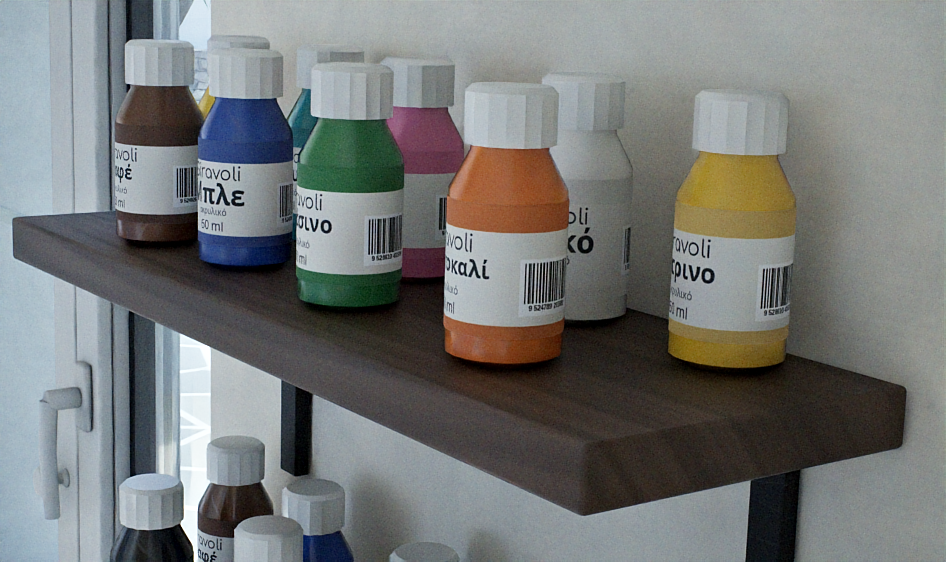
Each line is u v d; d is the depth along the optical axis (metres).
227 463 0.803
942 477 0.497
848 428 0.488
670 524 0.601
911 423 0.505
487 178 0.493
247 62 0.635
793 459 0.475
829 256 0.527
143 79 0.686
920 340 0.499
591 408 0.463
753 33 0.546
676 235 0.512
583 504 0.430
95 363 1.586
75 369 1.606
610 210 0.562
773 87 0.540
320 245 0.572
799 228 0.536
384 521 0.768
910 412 0.505
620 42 0.601
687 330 0.509
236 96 0.638
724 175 0.499
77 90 1.565
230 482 0.805
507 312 0.496
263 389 0.857
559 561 0.659
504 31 0.659
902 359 0.506
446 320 0.510
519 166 0.493
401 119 0.628
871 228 0.511
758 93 0.503
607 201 0.561
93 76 1.530
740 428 0.460
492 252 0.493
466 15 0.679
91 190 1.558
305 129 0.698
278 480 0.852
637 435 0.438
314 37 0.783
